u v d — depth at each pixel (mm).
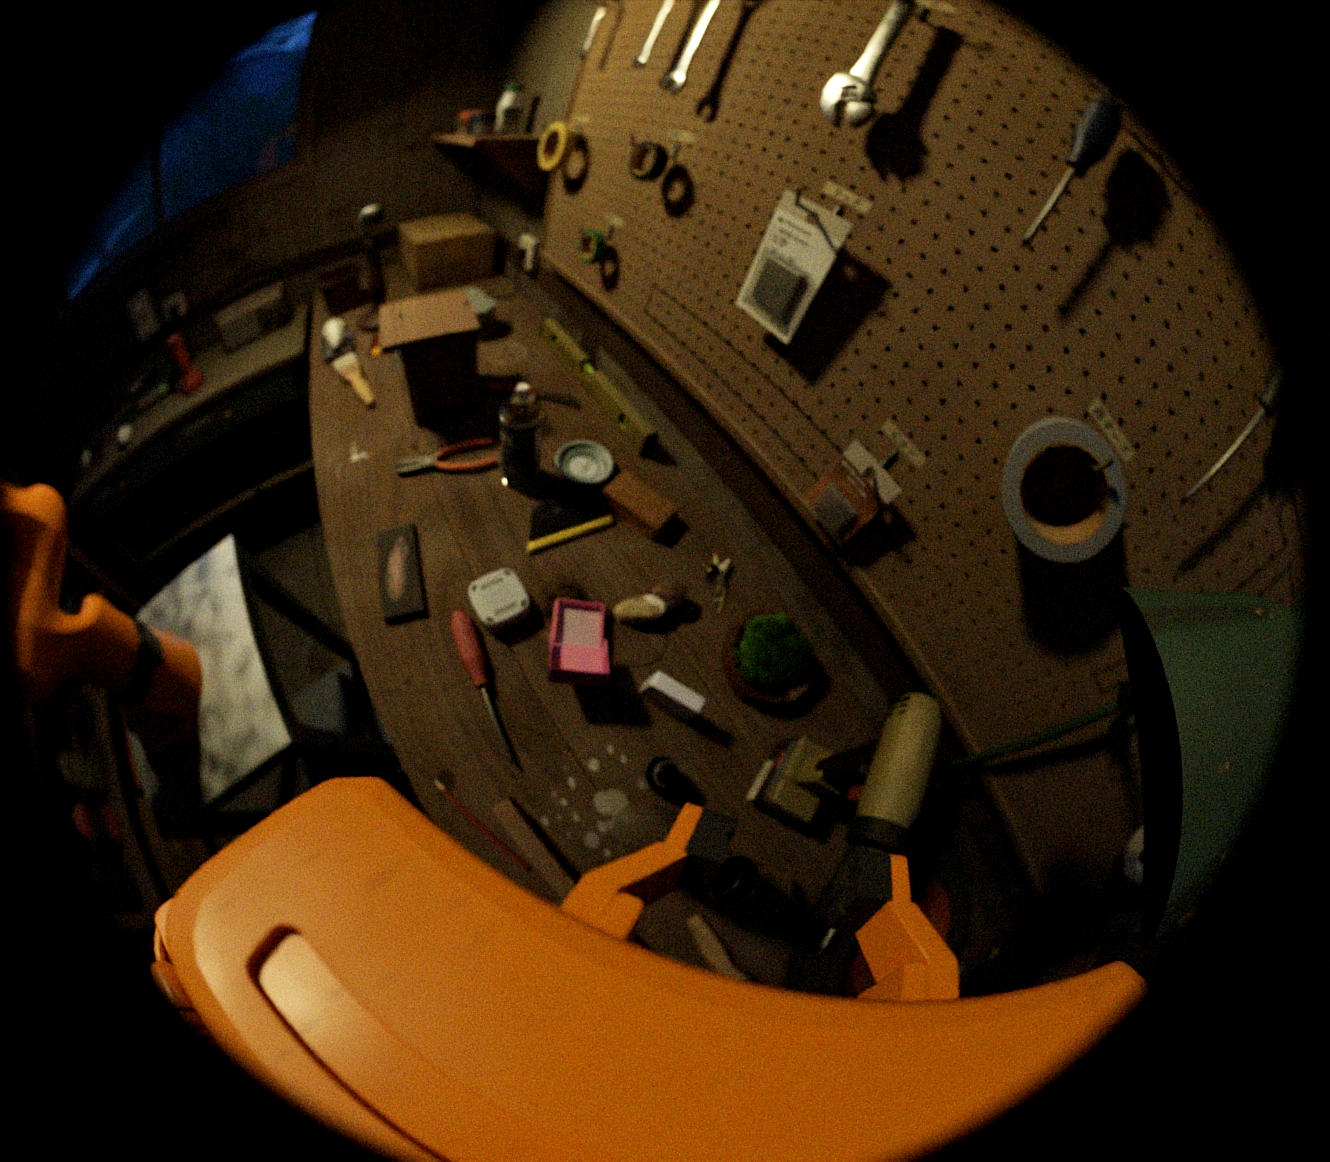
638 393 711
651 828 282
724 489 637
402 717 385
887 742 303
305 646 1015
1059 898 223
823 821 453
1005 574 290
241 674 336
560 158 437
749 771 470
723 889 204
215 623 345
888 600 424
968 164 138
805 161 248
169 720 225
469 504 551
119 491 369
